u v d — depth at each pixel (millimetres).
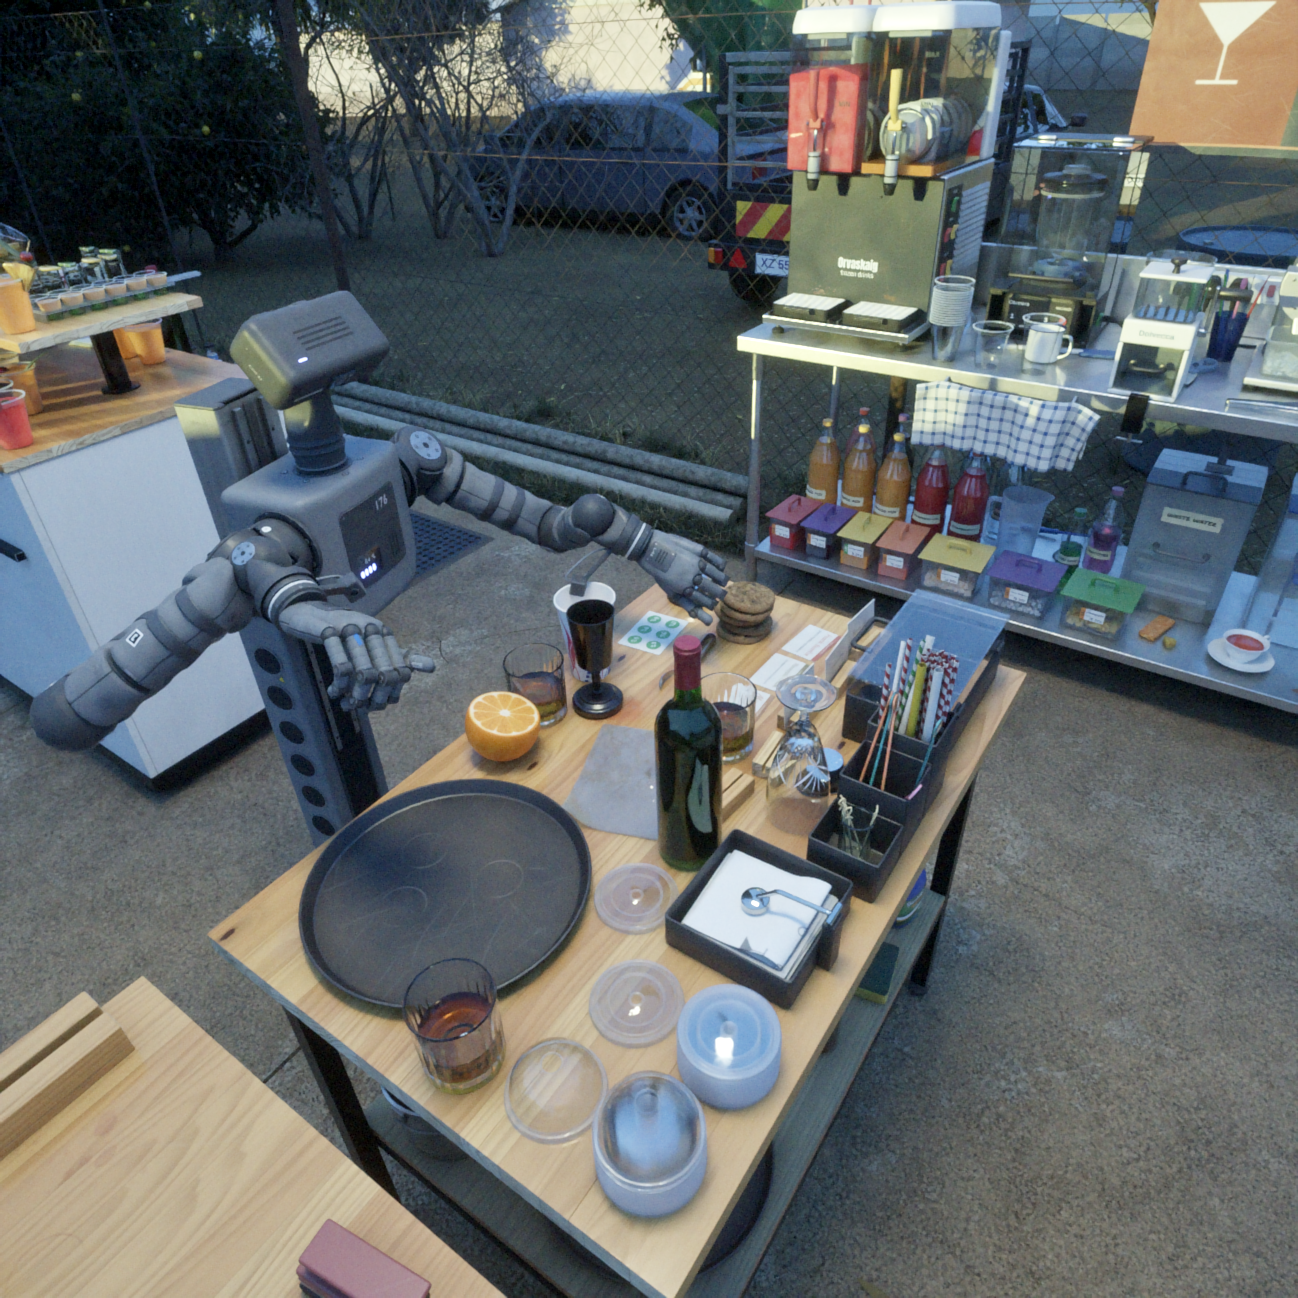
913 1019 1692
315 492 1175
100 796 2272
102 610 1944
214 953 1867
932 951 1650
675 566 1292
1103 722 2382
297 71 3897
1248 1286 1313
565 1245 1109
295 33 3830
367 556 1271
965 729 1228
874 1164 1478
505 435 3991
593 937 966
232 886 2015
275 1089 1618
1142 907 1885
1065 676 2553
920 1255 1365
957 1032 1667
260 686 1471
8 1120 782
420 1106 824
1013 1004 1710
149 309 1834
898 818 1007
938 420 2218
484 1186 1189
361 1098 1600
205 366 2165
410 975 928
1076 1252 1360
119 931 1921
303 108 3976
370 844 1081
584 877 1019
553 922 978
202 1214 747
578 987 916
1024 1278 1334
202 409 1195
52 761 2391
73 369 2187
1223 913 1864
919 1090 1578
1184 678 2239
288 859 2077
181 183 6983
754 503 2755
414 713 2512
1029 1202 1421
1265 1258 1342
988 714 1253
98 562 1906
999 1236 1382
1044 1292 1318
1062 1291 1318
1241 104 2145
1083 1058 1616
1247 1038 1635
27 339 1675
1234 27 2084
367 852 1071
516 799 1137
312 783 1573
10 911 1974
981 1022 1682
